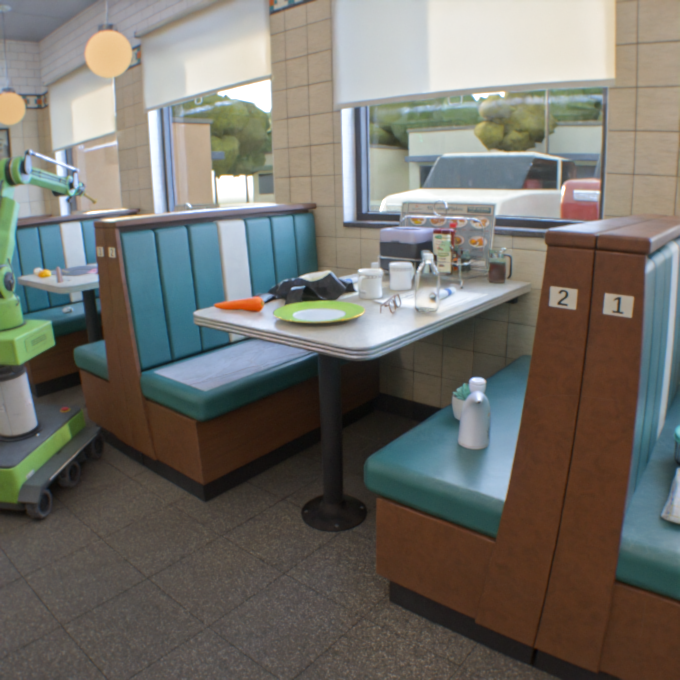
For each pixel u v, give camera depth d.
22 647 1.253
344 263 2.704
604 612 1.013
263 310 1.701
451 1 1.964
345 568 1.620
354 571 1.605
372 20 2.212
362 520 1.857
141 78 3.431
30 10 3.557
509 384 1.825
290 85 2.630
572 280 0.912
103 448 2.343
